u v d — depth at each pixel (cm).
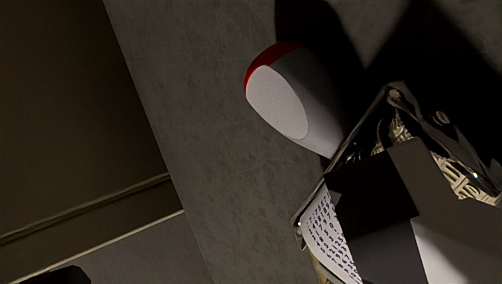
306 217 18.9
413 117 15.1
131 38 27.1
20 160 27.2
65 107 29.1
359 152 17.6
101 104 30.3
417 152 8.4
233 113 23.4
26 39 28.7
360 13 17.9
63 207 27.8
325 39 19.2
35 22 29.2
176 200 31.6
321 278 20.2
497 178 14.6
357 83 18.8
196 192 26.7
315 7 19.1
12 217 26.3
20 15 28.8
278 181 22.6
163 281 94.3
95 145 29.5
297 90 17.8
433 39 16.4
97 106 30.1
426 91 16.0
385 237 7.6
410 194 7.8
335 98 18.0
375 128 17.7
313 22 19.3
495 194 14.4
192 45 24.1
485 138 16.1
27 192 27.0
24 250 26.5
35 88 28.4
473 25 15.5
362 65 18.4
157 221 30.7
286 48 18.3
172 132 26.7
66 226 27.9
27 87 28.2
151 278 93.2
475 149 15.1
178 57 24.9
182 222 98.8
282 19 20.3
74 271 9.3
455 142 15.0
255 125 22.7
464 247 6.8
